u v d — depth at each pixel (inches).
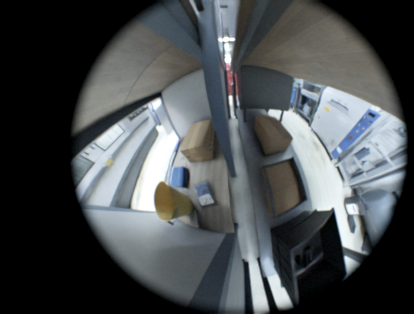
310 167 22.79
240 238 9.20
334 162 18.26
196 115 21.25
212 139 22.47
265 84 17.88
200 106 19.10
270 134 17.61
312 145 31.34
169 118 17.94
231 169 19.19
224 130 9.79
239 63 7.05
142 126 21.98
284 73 11.98
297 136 36.65
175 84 9.37
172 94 11.57
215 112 7.61
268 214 10.58
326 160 21.94
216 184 15.48
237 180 24.09
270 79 15.82
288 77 13.11
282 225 6.91
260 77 15.67
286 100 22.30
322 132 27.59
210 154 17.98
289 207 10.11
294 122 47.65
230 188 22.33
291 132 38.97
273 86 18.12
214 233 6.44
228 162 16.23
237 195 20.70
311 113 49.32
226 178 16.45
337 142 13.50
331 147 19.43
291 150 21.45
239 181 23.84
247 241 8.07
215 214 10.56
